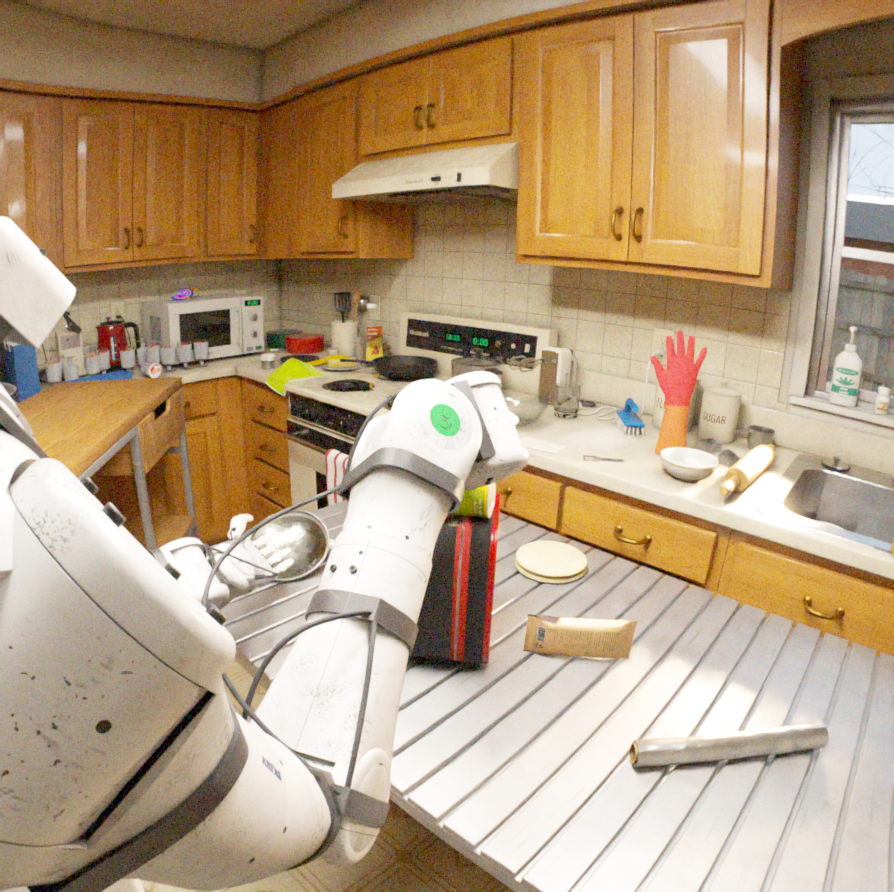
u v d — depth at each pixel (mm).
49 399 1622
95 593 133
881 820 555
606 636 887
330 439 2015
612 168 1460
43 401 1598
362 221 2225
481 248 2214
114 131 2041
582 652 904
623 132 1407
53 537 133
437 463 470
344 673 371
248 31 2121
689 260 1381
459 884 1198
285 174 2497
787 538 1067
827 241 1414
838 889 485
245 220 2634
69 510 138
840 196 1380
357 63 1975
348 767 322
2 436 163
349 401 1918
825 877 498
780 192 1225
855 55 1184
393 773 682
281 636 948
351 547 432
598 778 673
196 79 2212
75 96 1884
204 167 2415
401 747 731
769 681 847
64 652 126
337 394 2007
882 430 1372
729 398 1555
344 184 2027
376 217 2270
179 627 146
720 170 1262
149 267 2628
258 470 2524
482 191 1737
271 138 2523
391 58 1856
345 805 306
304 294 3074
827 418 1482
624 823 601
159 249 2358
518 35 1549
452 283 2354
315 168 2310
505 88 1613
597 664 900
